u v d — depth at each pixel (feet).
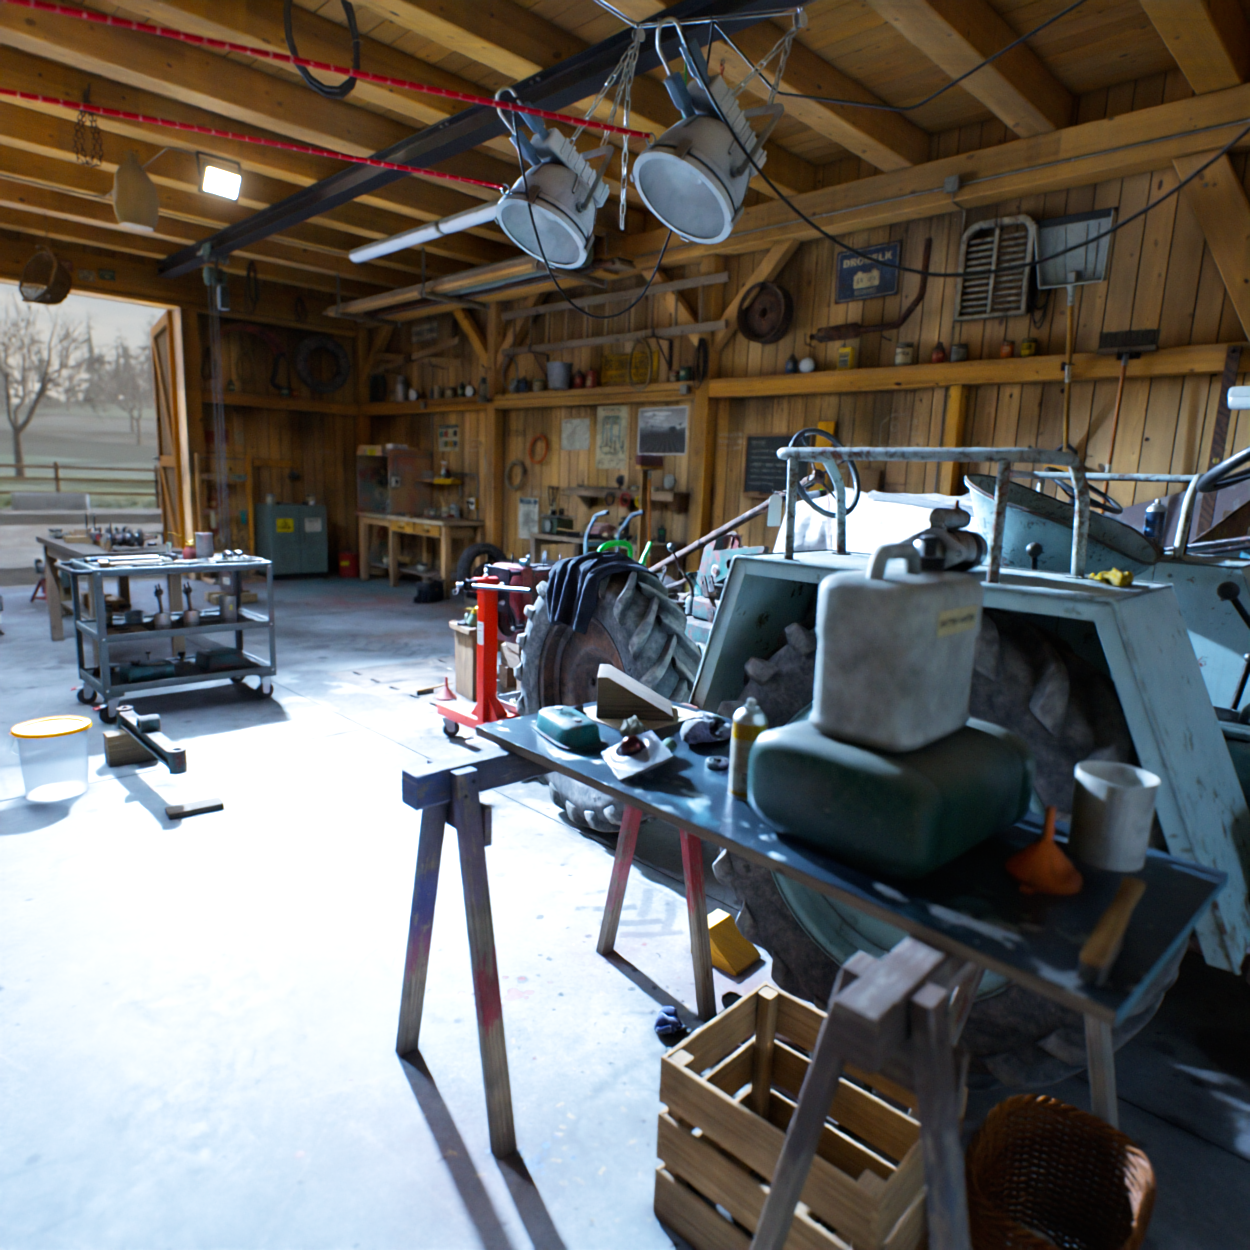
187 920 8.360
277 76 16.359
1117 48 14.101
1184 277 14.911
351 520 36.874
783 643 7.066
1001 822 4.390
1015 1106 4.944
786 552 6.664
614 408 25.481
